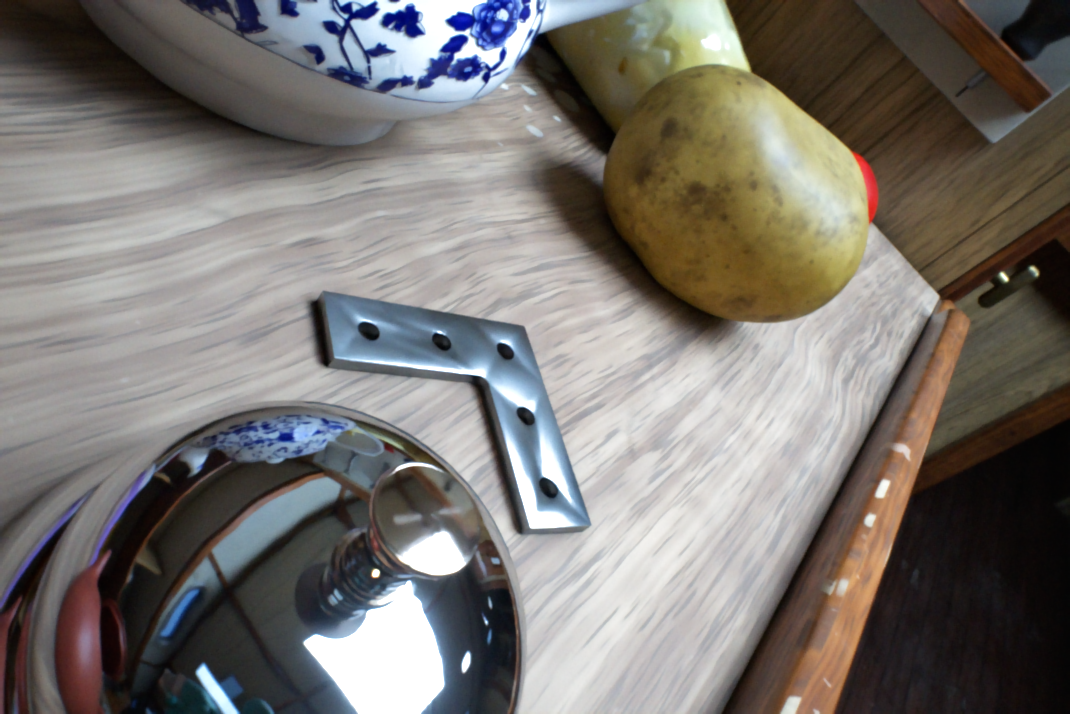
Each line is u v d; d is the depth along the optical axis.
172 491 0.089
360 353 0.167
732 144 0.232
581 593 0.169
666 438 0.223
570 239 0.258
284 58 0.160
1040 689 2.108
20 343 0.129
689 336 0.267
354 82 0.168
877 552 0.219
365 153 0.219
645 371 0.237
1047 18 0.383
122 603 0.080
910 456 0.272
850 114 0.493
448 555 0.081
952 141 0.465
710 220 0.241
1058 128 0.433
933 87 0.462
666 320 0.264
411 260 0.203
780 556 0.222
